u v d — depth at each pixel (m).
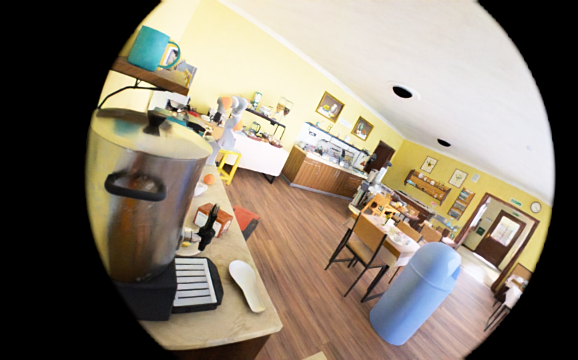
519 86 1.557
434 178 6.303
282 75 4.076
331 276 2.351
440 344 1.966
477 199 5.294
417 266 1.745
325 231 3.397
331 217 4.127
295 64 4.111
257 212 2.896
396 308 1.753
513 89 1.664
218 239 0.742
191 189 0.350
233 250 0.730
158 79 0.411
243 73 3.670
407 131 6.251
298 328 1.507
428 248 1.772
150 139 0.271
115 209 0.254
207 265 0.576
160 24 0.837
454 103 2.746
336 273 2.453
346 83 4.652
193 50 3.070
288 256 2.320
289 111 4.143
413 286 1.705
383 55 2.541
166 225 0.325
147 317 0.349
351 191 5.928
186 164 0.304
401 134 7.102
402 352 1.683
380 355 1.566
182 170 0.302
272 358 1.189
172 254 0.388
